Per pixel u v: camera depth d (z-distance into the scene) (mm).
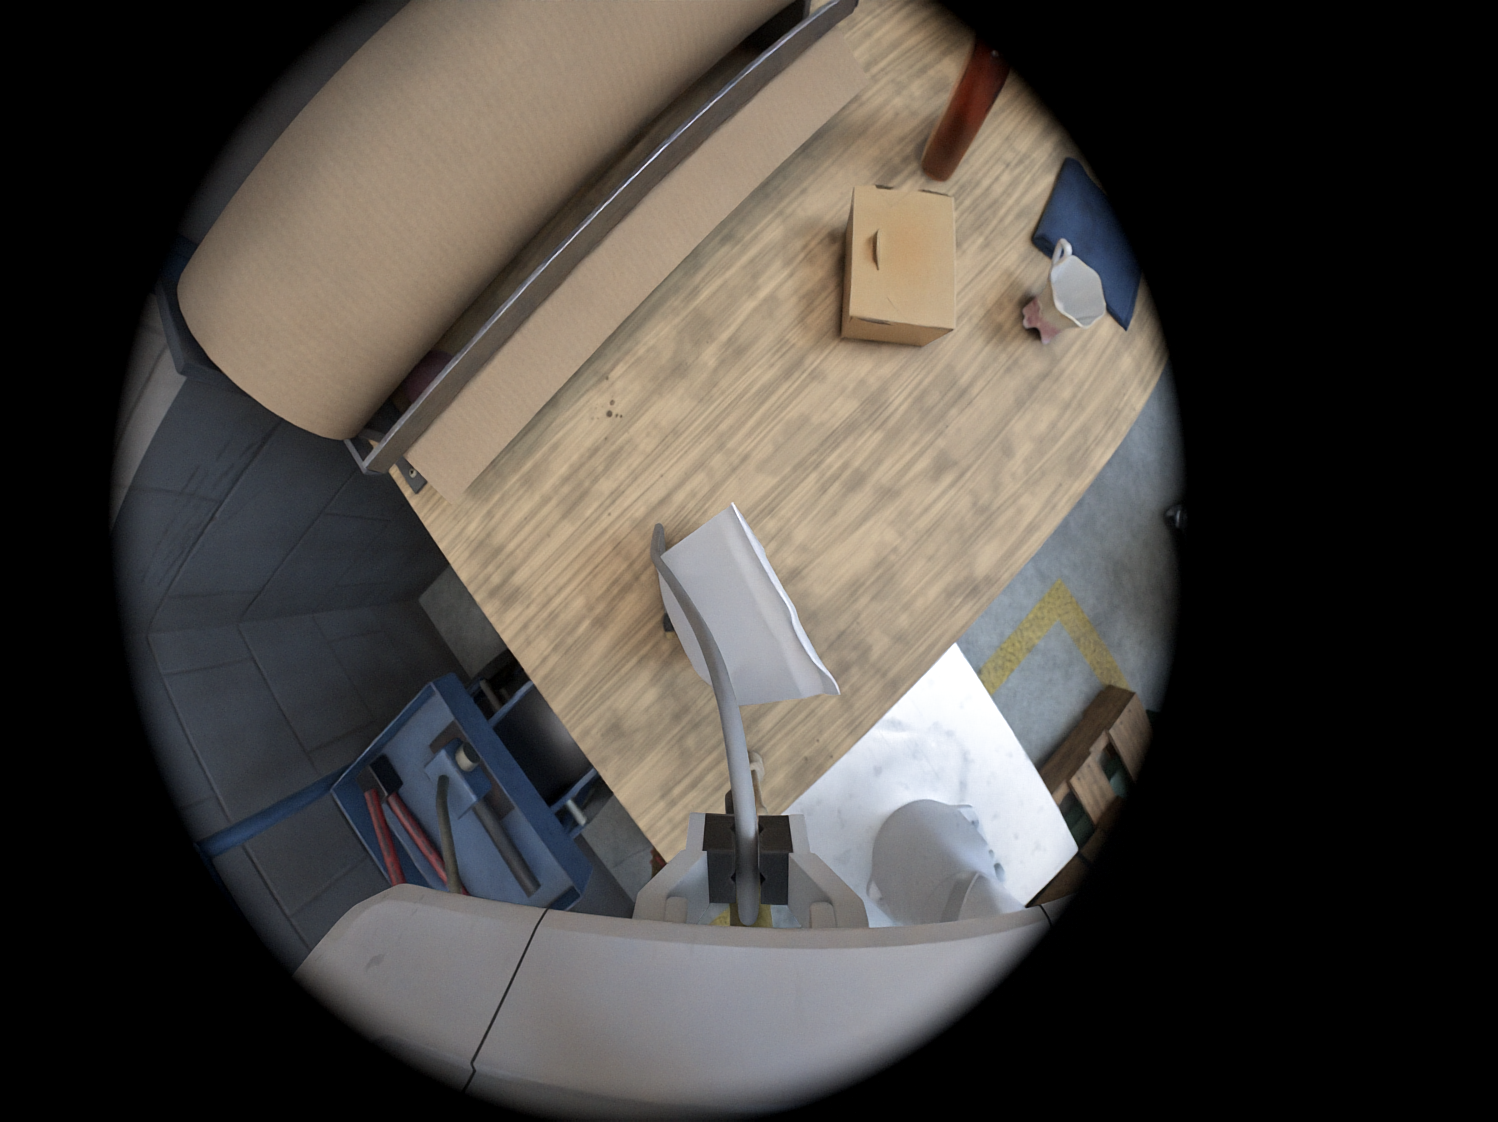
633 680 514
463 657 1446
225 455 582
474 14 266
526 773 776
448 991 86
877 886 597
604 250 428
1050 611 1218
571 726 520
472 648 1443
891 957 84
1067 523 1224
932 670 627
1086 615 1200
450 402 436
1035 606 1225
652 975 88
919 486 485
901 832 589
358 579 1105
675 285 534
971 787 609
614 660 518
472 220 326
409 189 293
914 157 504
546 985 87
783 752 488
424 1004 82
